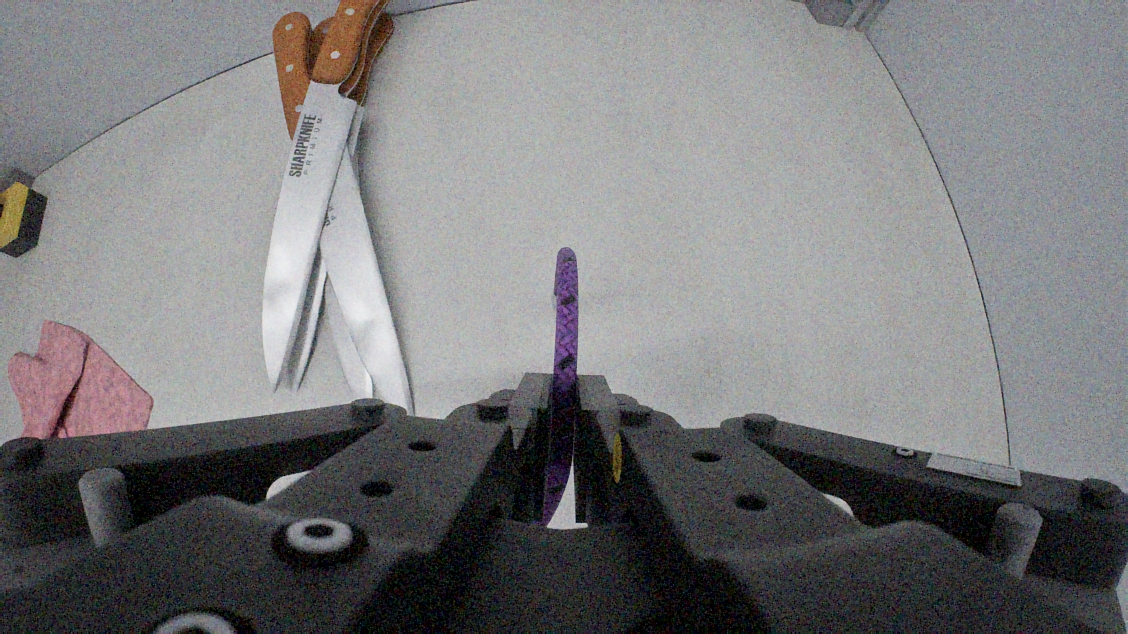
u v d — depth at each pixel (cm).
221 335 26.4
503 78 31.7
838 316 28.7
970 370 28.3
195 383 25.5
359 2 24.5
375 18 27.1
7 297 25.3
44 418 21.0
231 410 25.3
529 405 7.4
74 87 22.7
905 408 27.4
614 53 32.8
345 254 25.5
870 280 29.5
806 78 33.7
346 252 25.5
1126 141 12.2
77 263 26.8
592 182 29.9
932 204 31.7
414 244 28.4
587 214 29.3
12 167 24.9
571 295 10.9
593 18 33.7
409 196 29.2
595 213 29.4
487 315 27.6
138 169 29.2
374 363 25.5
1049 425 22.2
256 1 25.9
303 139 24.3
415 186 29.3
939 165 32.4
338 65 24.3
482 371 26.9
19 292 25.6
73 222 27.7
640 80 32.2
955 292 29.8
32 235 26.0
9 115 19.3
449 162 29.8
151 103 30.5
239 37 28.7
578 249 28.8
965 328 29.1
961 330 29.1
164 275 27.1
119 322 26.0
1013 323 26.4
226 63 30.9
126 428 23.8
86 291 26.3
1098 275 16.9
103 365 24.7
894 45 33.0
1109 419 15.9
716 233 29.5
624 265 28.7
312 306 26.0
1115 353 15.6
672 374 27.3
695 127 31.4
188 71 29.4
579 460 7.2
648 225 29.4
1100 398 17.0
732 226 29.7
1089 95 14.2
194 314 26.6
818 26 35.8
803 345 28.1
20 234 24.1
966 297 29.8
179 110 30.7
